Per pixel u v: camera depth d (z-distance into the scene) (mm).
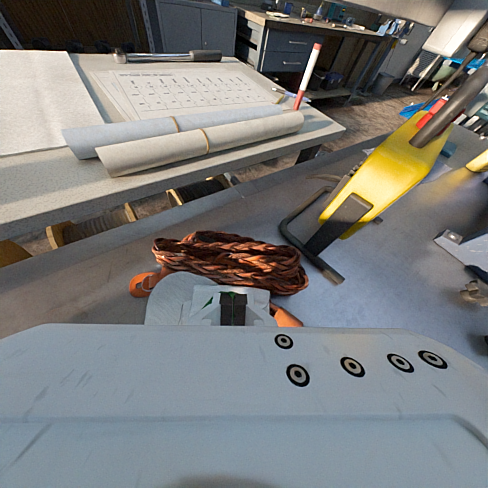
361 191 170
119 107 376
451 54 264
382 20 3161
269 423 51
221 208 293
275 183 360
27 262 208
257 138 365
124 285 205
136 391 55
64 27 1435
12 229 215
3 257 565
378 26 2856
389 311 238
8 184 233
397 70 4635
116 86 426
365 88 3854
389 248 302
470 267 303
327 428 50
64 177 253
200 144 299
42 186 239
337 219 195
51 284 194
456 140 649
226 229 271
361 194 172
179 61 596
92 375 60
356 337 82
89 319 182
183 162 312
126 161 250
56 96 356
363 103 3551
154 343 73
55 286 194
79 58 485
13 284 194
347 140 2506
